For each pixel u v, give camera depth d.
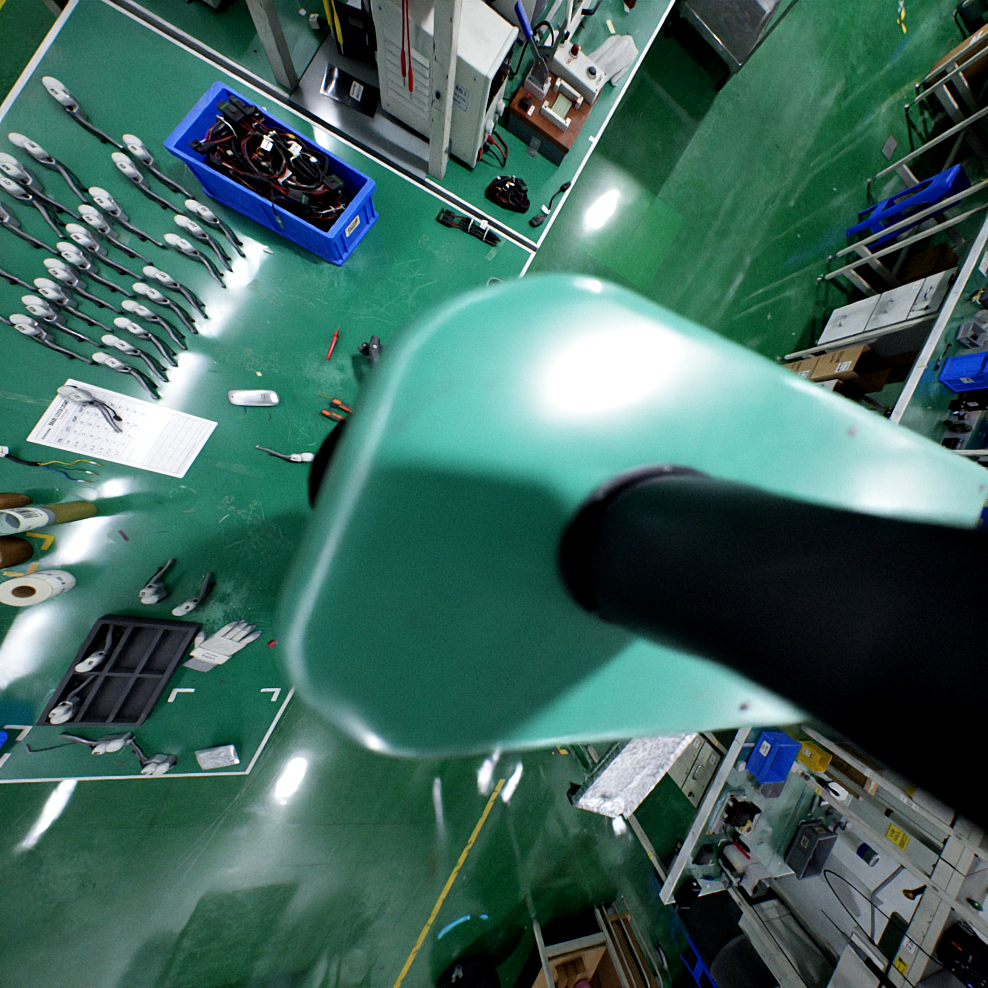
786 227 2.178
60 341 0.597
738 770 1.420
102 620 0.649
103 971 1.444
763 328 2.228
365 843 1.768
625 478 0.073
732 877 1.406
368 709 0.063
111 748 0.672
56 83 0.535
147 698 0.702
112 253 0.604
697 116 1.856
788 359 2.260
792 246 2.217
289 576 0.065
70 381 0.607
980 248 1.539
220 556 0.719
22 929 1.332
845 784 1.541
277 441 0.726
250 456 0.713
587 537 0.068
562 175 0.855
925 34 2.373
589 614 0.075
